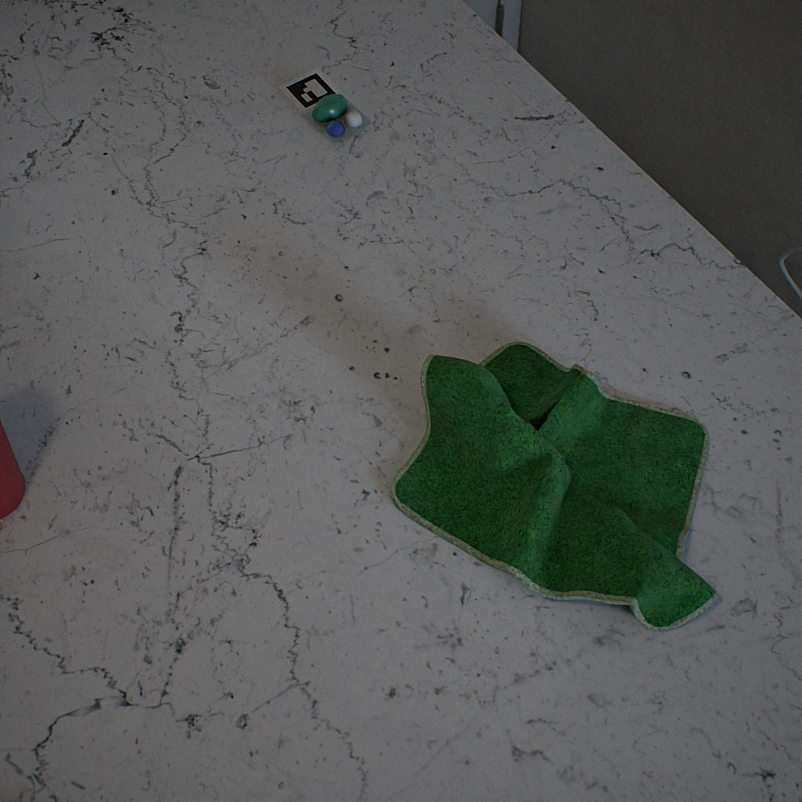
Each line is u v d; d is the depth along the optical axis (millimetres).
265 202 1206
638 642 976
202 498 1038
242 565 1007
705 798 914
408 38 1326
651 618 977
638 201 1212
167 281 1155
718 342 1126
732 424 1081
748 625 985
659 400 1093
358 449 1064
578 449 1061
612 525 992
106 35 1323
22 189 1211
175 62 1304
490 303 1146
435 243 1182
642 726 942
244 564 1007
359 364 1109
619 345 1123
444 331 1129
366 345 1120
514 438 1011
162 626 979
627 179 1226
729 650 974
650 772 924
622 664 967
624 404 1085
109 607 986
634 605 951
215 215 1197
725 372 1109
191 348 1116
